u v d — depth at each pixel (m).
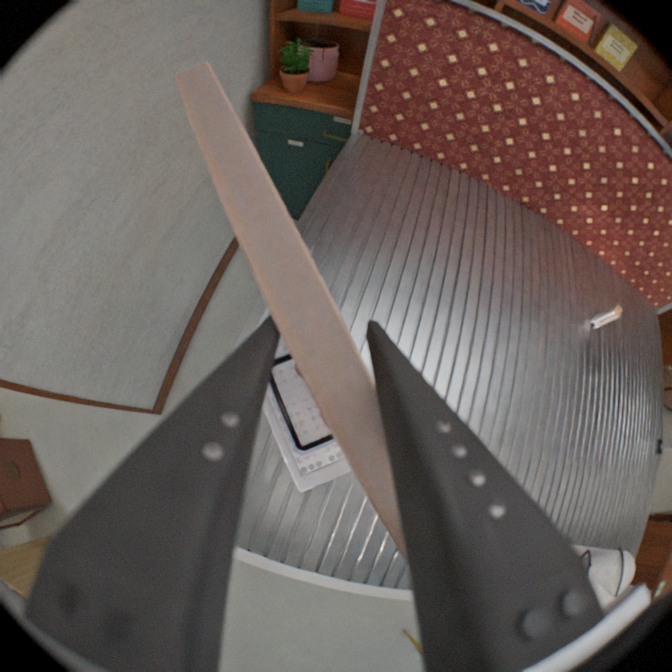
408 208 0.803
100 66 0.304
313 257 0.714
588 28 0.318
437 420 0.053
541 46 0.358
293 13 0.643
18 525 0.782
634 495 0.610
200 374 1.393
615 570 0.205
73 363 0.641
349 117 0.902
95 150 0.456
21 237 0.349
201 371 1.398
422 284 0.728
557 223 0.889
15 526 0.760
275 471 0.563
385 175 0.837
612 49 0.327
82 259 0.577
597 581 0.197
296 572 0.496
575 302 0.798
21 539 0.814
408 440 0.050
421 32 0.474
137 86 0.454
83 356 0.682
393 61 0.594
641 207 0.586
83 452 1.158
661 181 0.447
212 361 1.421
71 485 1.077
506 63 0.463
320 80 0.925
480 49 0.458
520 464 0.617
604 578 0.198
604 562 0.228
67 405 1.215
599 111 0.425
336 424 0.080
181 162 0.826
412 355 0.668
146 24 0.318
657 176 0.446
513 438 0.645
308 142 1.090
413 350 0.672
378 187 0.815
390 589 0.500
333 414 0.081
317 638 1.016
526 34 0.349
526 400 0.670
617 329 0.803
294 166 1.256
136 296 0.887
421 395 0.060
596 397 0.702
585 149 0.565
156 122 0.607
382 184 0.822
